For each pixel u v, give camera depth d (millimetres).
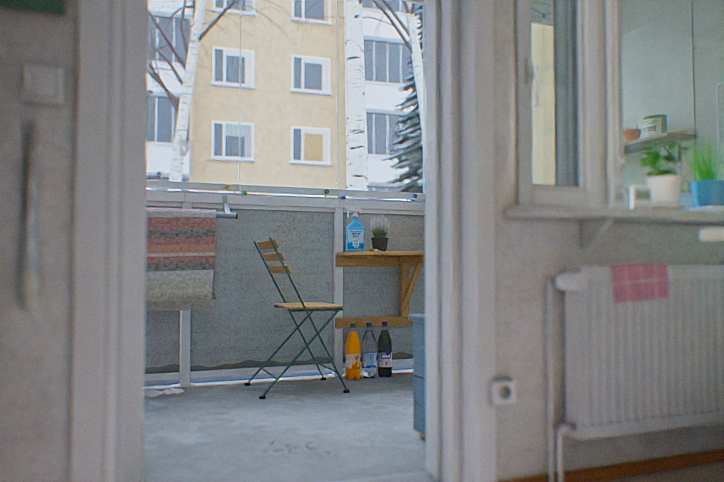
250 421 2655
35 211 1367
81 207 1407
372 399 3097
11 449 1352
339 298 3752
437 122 1928
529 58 1938
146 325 3369
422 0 4061
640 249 2016
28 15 1392
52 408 1384
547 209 1724
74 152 1417
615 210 1811
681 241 2082
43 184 1392
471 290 1800
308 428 2541
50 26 1407
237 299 3552
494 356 1789
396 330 3905
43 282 1385
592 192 2011
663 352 1913
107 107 1516
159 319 3395
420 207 3968
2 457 1346
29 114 1386
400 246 3934
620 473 1942
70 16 1423
